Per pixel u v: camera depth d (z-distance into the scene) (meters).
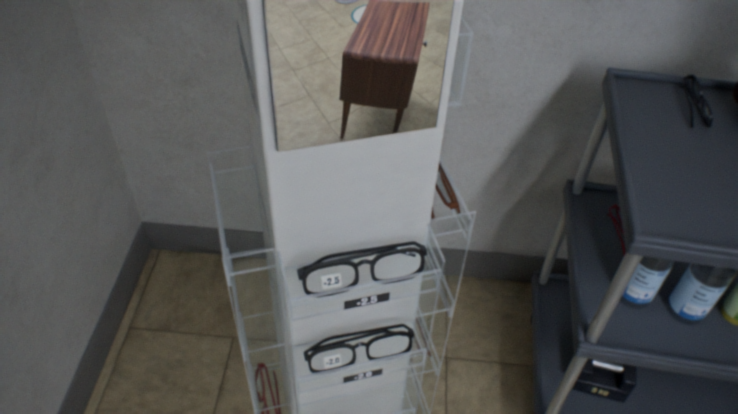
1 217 1.298
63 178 1.524
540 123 1.604
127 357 1.841
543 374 1.618
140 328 1.906
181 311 1.948
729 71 1.451
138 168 1.851
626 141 1.190
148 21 1.494
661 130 1.214
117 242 1.856
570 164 1.692
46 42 1.404
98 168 1.698
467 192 1.801
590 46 1.436
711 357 1.254
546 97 1.546
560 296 1.779
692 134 1.208
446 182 0.738
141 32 1.518
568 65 1.477
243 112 1.666
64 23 1.471
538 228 1.881
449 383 1.812
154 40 1.531
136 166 1.846
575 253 1.401
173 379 1.799
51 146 1.460
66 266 1.575
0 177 1.283
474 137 1.655
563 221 1.616
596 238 1.450
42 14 1.381
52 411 1.573
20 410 1.432
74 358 1.660
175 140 1.759
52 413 1.574
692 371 1.247
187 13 1.470
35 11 1.354
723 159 1.164
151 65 1.584
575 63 1.471
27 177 1.376
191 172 1.844
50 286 1.509
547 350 1.664
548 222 1.858
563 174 1.719
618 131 1.188
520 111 1.583
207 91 1.627
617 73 1.320
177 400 1.757
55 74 1.451
